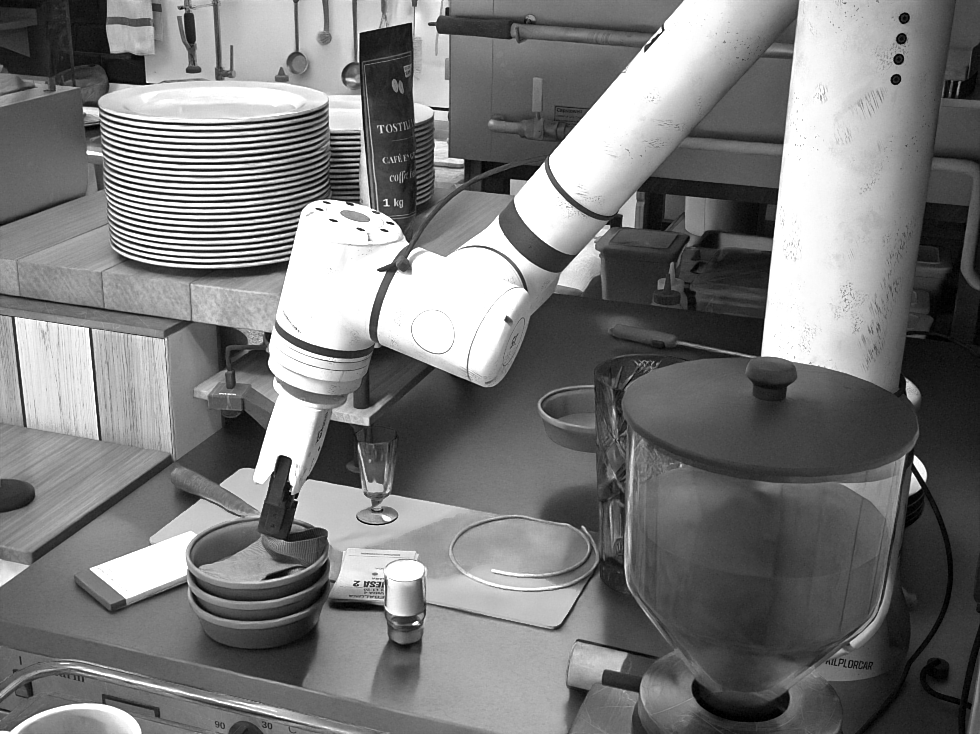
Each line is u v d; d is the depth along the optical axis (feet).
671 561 2.886
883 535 2.961
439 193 7.515
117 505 5.650
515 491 5.836
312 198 6.102
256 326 5.856
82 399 6.145
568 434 5.635
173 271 6.060
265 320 5.831
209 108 6.237
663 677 3.279
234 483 5.830
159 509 5.622
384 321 4.154
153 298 5.992
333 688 4.450
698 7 3.996
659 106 4.104
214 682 4.569
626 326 7.674
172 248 5.908
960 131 7.398
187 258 5.909
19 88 7.078
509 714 4.332
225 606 4.552
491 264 4.299
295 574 4.566
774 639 2.843
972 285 7.510
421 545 5.341
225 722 4.621
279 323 4.321
